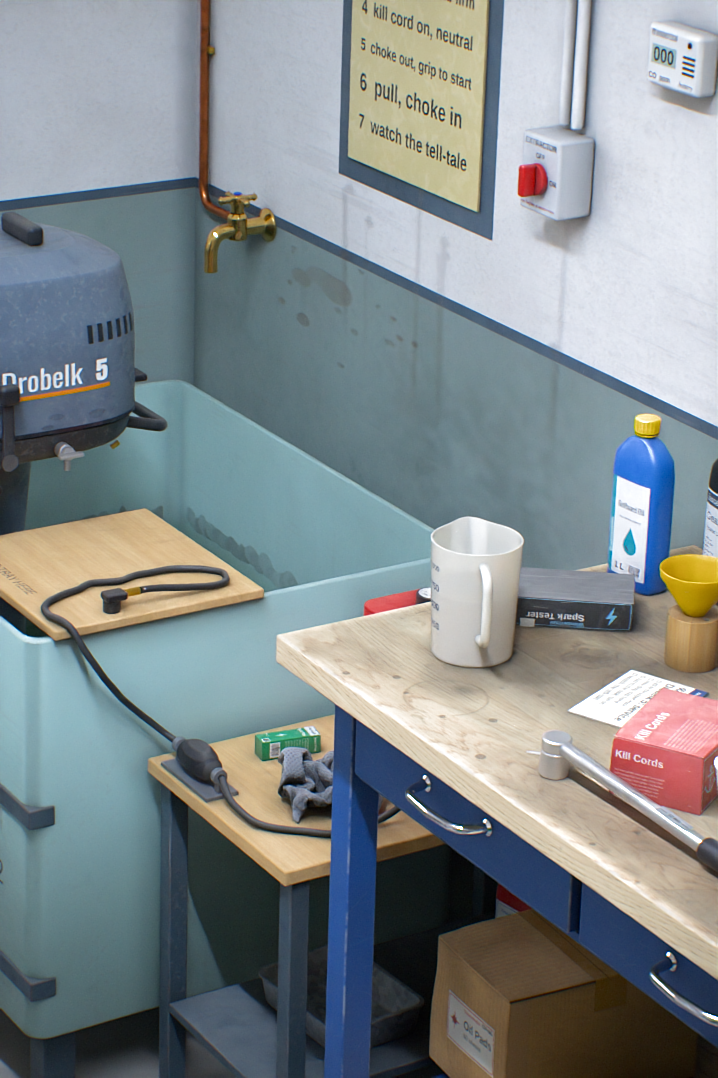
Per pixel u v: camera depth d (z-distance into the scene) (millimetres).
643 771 3167
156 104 4874
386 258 4473
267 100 4704
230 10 4757
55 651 3922
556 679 3474
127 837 4091
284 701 4158
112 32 4786
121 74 4821
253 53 4717
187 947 4215
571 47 3944
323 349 4687
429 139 4300
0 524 4306
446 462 4425
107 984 4159
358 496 4488
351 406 4641
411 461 4512
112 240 4916
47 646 3913
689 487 3908
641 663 3525
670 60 3728
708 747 3152
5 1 4667
